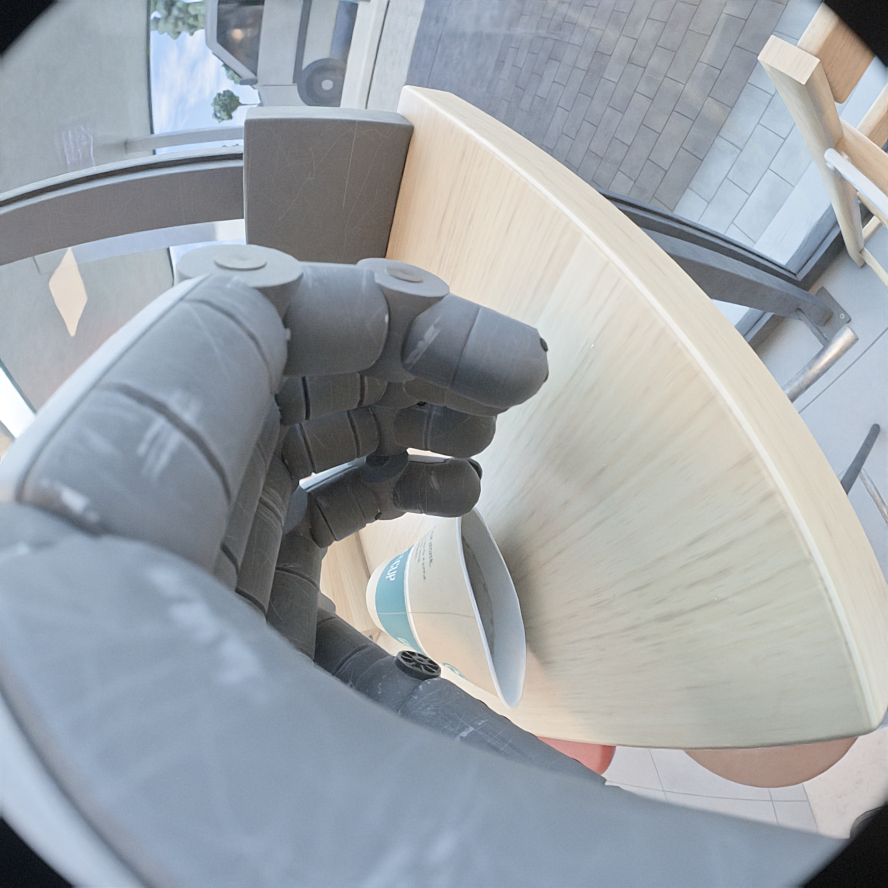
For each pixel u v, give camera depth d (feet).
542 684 0.536
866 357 1.890
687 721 0.285
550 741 2.276
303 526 0.459
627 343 0.337
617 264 0.330
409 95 0.677
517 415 0.526
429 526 0.920
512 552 0.583
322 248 0.866
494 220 0.497
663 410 0.310
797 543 0.202
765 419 0.249
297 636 0.368
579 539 0.436
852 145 0.496
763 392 0.273
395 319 0.265
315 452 0.426
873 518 1.913
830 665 0.165
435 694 0.358
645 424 0.331
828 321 2.132
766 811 2.281
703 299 0.341
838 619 0.167
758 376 0.286
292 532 0.447
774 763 0.820
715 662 0.264
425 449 0.481
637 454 0.345
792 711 0.186
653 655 0.334
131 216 0.767
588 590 0.427
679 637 0.304
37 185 0.626
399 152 0.720
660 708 0.320
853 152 0.503
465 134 0.517
